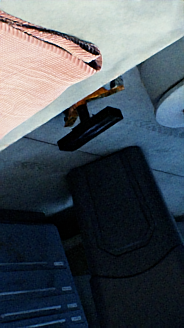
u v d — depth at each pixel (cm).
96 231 297.8
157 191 299.0
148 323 266.7
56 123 253.1
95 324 363.4
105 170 310.1
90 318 454.0
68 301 343.7
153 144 321.7
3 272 307.4
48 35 35.2
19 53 35.9
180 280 270.9
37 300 319.7
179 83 144.2
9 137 49.1
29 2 32.4
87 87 45.0
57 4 33.4
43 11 33.6
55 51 36.6
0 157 268.5
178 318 263.3
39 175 309.1
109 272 285.1
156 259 280.4
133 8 36.4
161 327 264.0
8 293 296.5
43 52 36.5
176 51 146.6
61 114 246.0
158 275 275.3
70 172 317.4
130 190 300.6
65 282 350.9
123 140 300.3
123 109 262.3
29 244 339.3
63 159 298.1
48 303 326.6
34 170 299.5
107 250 291.4
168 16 38.7
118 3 35.3
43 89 40.4
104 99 245.7
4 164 278.2
